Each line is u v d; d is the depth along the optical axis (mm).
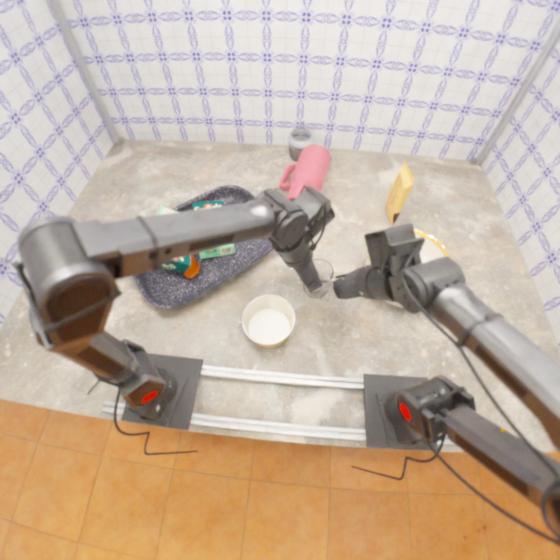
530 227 755
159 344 646
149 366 460
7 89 604
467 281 737
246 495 1157
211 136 1030
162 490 1159
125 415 541
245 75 839
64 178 831
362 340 653
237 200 879
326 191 912
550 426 219
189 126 1001
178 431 1286
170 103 931
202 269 751
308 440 545
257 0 673
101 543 1044
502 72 745
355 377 609
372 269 452
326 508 1131
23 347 635
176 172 961
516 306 698
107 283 238
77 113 848
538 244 723
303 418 567
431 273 344
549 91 681
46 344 245
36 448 1225
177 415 544
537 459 266
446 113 873
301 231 433
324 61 787
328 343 649
